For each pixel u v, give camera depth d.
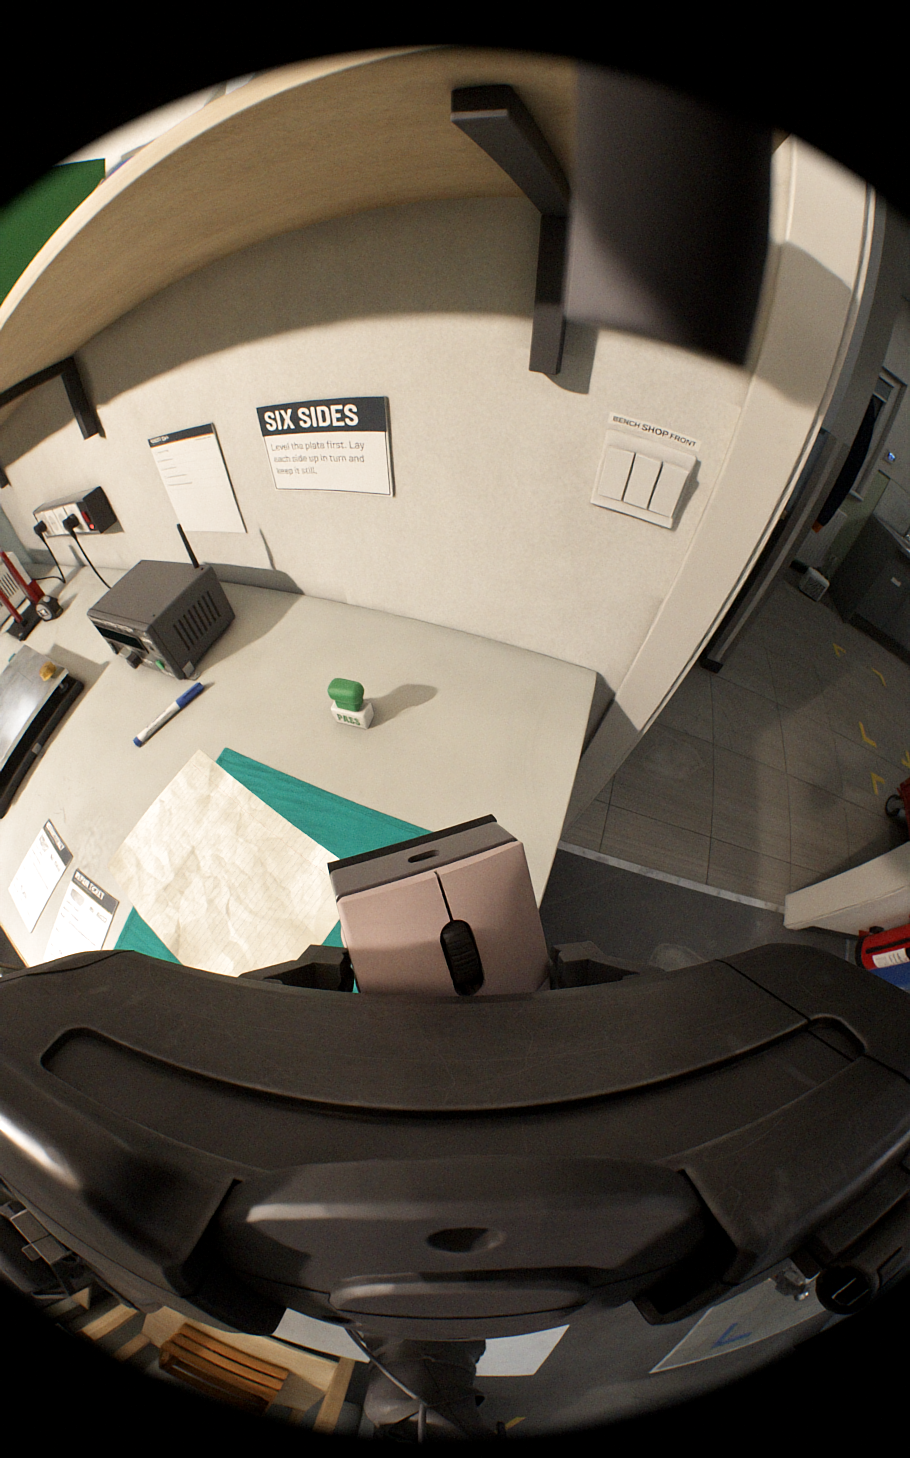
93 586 0.714
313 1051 0.053
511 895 0.106
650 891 1.203
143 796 0.428
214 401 0.341
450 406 0.309
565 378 0.249
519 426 0.307
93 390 0.308
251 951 0.343
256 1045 0.052
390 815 0.427
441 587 0.527
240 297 0.209
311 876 0.388
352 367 0.288
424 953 0.095
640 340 0.192
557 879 1.237
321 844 0.407
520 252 0.150
